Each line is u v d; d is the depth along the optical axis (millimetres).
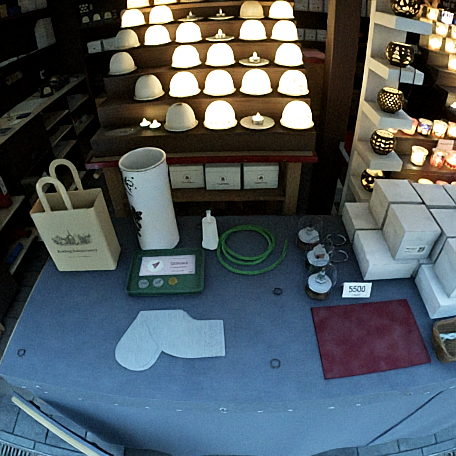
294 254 900
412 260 774
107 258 846
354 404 622
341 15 927
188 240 961
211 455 1209
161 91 1089
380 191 855
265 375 634
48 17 2391
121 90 1149
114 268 876
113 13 2325
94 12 2472
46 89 2353
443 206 787
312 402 596
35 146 2090
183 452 1052
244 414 699
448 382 581
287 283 822
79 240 800
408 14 665
